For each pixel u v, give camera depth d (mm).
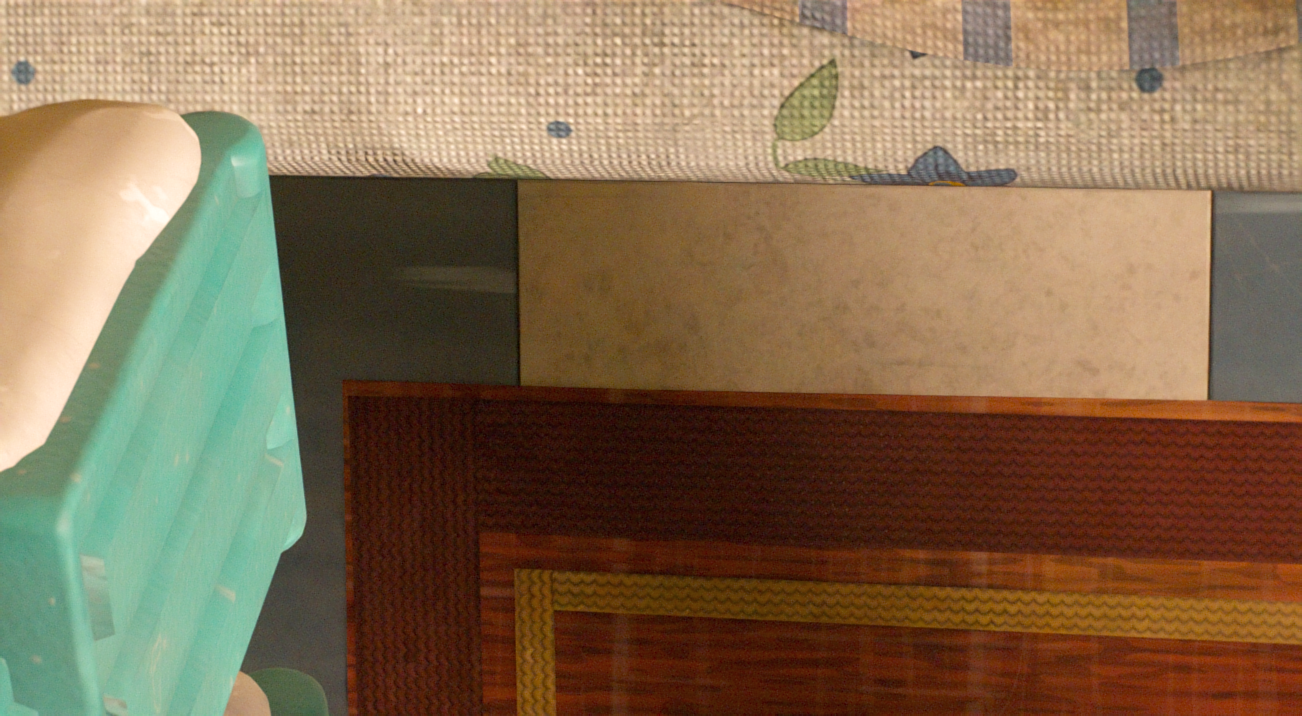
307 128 437
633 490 1362
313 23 434
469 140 431
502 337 1374
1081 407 1305
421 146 434
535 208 1361
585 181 1354
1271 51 399
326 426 1403
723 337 1346
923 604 1334
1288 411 1282
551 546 1379
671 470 1356
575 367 1367
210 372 106
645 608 1369
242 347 113
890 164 417
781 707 1360
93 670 96
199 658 107
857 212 1322
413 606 1399
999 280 1310
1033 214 1302
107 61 443
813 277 1331
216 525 108
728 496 1351
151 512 99
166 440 101
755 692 1363
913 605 1335
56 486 94
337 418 1401
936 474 1324
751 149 421
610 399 1361
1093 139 407
